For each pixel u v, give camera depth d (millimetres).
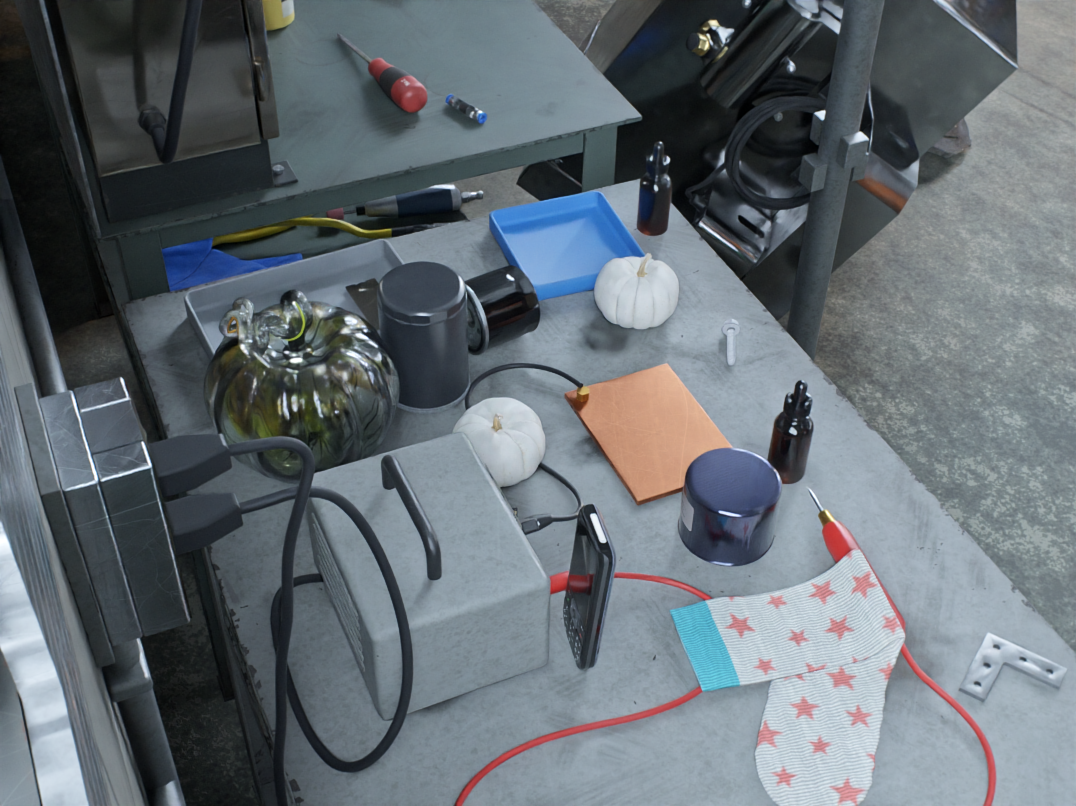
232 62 1352
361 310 1310
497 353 1275
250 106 1390
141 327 1300
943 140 3009
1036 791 941
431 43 1711
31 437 715
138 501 720
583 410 1210
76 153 1339
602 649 1026
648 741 968
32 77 3291
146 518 730
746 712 986
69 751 429
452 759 956
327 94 1618
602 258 1380
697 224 2343
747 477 1074
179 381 1244
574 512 1102
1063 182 2990
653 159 1364
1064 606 2124
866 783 941
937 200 2935
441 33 1730
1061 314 2653
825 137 1900
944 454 2368
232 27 1329
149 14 1287
